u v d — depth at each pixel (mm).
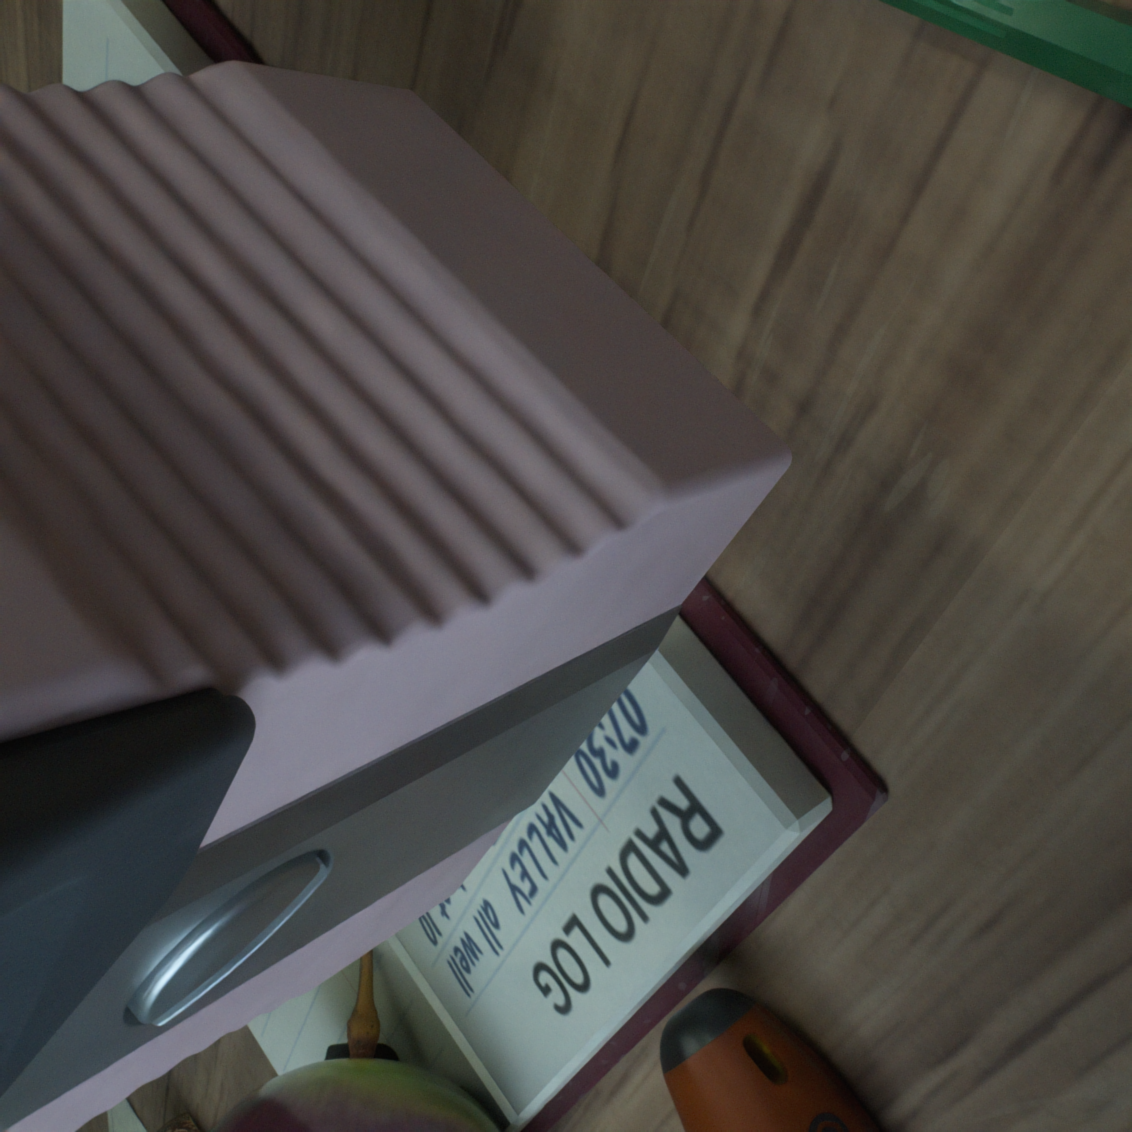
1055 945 178
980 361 154
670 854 215
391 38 214
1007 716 170
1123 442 144
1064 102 135
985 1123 202
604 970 246
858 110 154
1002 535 160
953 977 195
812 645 192
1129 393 141
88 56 267
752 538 193
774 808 191
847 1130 211
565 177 195
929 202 151
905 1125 217
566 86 188
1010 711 169
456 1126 285
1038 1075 189
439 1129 282
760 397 182
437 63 207
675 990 249
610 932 239
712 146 172
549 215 201
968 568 166
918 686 179
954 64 143
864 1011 214
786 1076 214
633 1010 252
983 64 140
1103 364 142
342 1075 291
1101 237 137
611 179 188
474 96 204
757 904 220
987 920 186
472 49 200
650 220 185
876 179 155
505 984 280
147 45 248
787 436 181
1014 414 153
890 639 180
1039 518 155
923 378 160
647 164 182
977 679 171
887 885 199
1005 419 154
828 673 192
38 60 318
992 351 152
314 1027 388
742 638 199
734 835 200
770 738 197
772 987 231
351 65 225
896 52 147
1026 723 168
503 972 278
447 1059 320
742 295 177
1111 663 155
